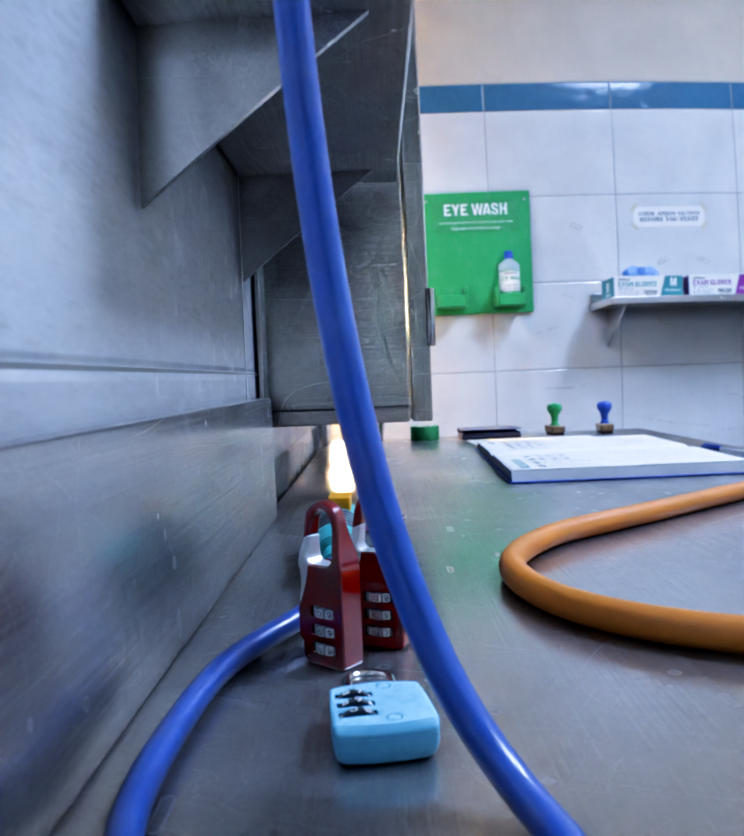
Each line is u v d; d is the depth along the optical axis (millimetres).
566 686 269
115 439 253
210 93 323
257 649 306
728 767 203
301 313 671
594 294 2637
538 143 2617
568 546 489
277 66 321
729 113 2594
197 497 365
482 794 200
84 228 267
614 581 401
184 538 337
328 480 874
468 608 369
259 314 642
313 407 677
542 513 609
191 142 324
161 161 325
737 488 606
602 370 2666
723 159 2606
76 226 260
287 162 549
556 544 483
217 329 497
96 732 221
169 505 315
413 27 652
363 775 214
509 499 685
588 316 2655
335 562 292
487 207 2621
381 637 319
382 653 313
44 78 233
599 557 455
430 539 532
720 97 2590
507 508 640
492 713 251
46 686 190
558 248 2641
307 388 676
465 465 961
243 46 321
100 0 285
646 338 2655
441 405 2687
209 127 324
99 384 278
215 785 211
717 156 2606
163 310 369
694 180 2613
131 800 185
